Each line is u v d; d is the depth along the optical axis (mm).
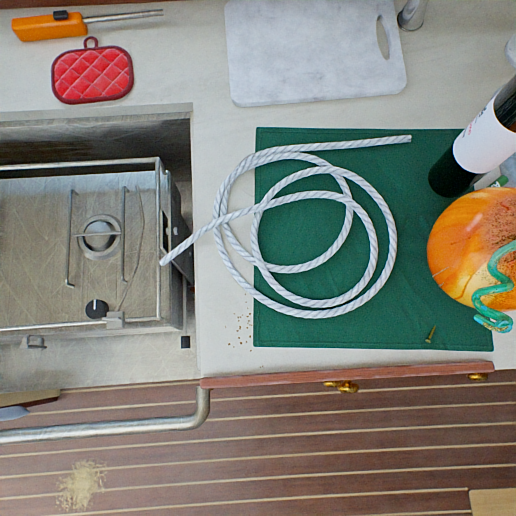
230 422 1383
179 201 805
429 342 551
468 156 499
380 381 1408
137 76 657
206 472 1349
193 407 1395
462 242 457
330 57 648
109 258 688
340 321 563
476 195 476
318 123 634
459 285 473
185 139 728
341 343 556
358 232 592
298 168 616
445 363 534
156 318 608
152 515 1323
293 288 574
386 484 1335
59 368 807
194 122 637
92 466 1357
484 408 1385
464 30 668
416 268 579
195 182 640
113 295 673
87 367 807
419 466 1346
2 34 677
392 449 1358
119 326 593
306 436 1370
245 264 584
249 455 1359
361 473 1343
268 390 1405
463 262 458
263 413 1388
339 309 557
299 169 616
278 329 561
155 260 686
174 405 1398
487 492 1328
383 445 1361
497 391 1397
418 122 632
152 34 674
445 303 567
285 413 1387
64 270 684
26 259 689
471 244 449
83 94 638
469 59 656
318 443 1365
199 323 589
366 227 584
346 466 1348
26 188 719
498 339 556
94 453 1367
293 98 632
